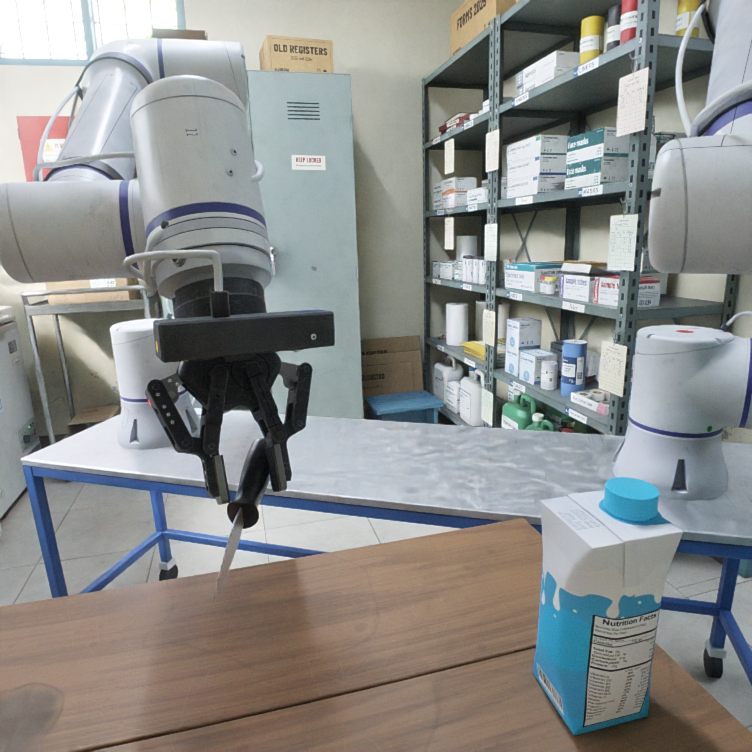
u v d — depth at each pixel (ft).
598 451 3.730
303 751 1.025
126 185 1.703
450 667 1.228
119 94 2.439
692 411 2.941
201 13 8.142
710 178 1.137
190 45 2.985
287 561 1.657
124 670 1.236
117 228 1.658
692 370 2.888
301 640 1.322
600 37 5.242
